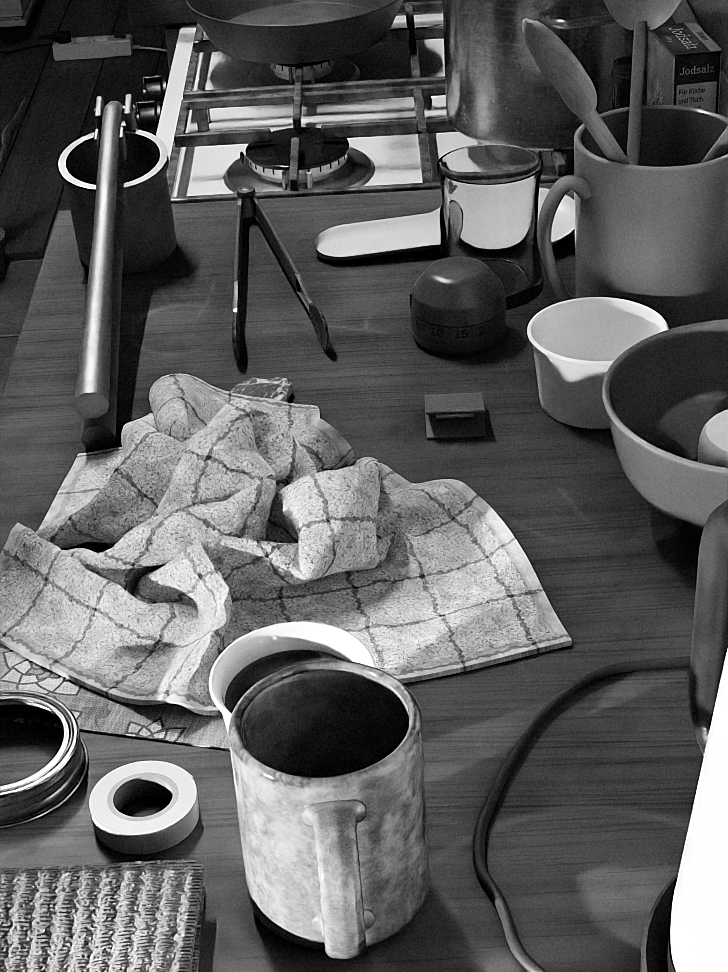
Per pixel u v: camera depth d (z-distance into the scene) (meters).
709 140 1.313
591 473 1.190
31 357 1.369
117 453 1.221
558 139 1.644
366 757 0.883
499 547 1.106
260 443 1.125
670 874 0.883
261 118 1.888
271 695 0.854
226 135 1.737
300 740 0.878
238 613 1.066
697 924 0.757
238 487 1.088
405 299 1.415
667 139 1.331
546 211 1.268
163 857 0.913
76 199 1.444
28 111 4.390
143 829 0.910
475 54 1.632
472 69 1.643
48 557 1.078
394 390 1.296
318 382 1.312
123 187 1.420
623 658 1.026
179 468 1.089
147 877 0.870
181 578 1.046
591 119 1.214
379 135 1.739
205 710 0.997
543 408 1.258
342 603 1.075
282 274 1.464
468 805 0.933
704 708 0.860
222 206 1.584
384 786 0.800
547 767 0.953
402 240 1.486
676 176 1.227
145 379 1.330
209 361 1.348
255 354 1.353
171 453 1.106
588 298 1.277
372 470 1.092
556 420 1.249
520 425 1.246
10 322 3.450
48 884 0.869
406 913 0.851
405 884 0.841
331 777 0.790
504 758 0.961
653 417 1.172
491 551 1.107
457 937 0.857
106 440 1.243
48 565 1.078
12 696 0.992
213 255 1.501
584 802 0.930
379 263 1.471
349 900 0.776
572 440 1.226
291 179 1.634
